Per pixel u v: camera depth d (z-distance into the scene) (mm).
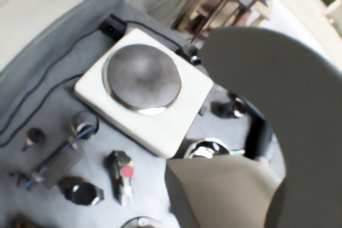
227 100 539
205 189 91
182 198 86
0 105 278
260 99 53
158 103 373
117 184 364
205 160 124
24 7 214
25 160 301
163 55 415
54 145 338
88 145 367
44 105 352
